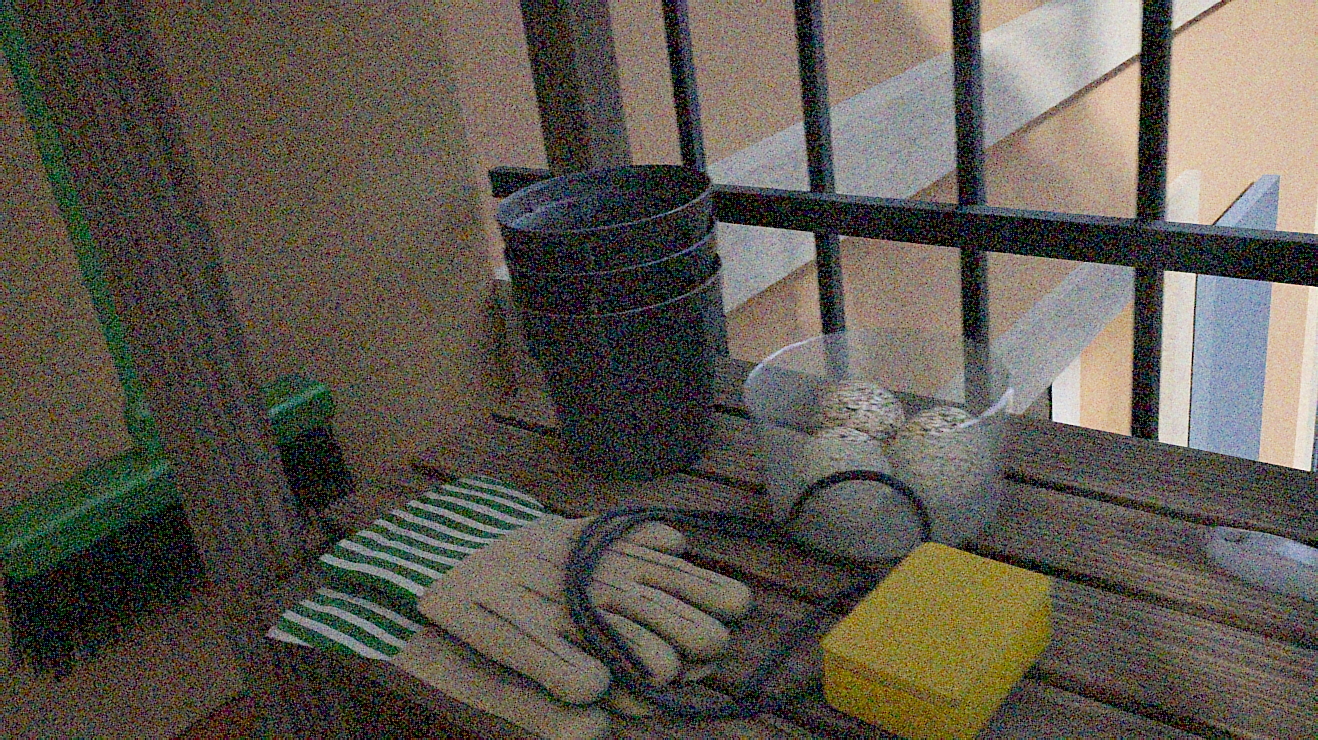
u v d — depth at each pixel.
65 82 0.568
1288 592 0.486
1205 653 0.525
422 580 0.629
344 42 0.918
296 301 0.921
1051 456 0.694
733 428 0.781
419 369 1.027
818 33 0.796
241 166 0.867
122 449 0.831
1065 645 0.543
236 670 0.931
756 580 0.630
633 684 0.537
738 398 0.820
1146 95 0.671
